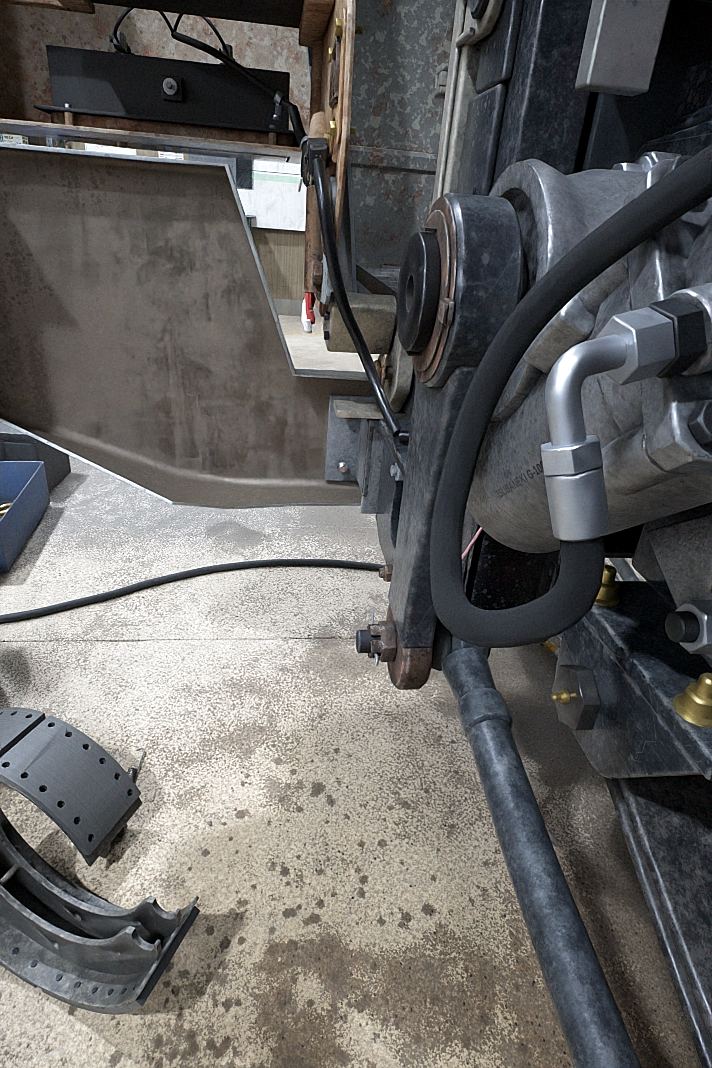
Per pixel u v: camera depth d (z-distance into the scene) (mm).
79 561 1807
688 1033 851
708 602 373
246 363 999
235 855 1033
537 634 249
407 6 1680
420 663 529
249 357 995
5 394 954
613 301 282
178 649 1490
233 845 1048
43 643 1472
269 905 963
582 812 1161
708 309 217
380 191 1832
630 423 281
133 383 984
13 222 852
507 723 497
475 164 570
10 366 937
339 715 1336
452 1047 816
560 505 229
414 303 386
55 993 820
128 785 1032
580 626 486
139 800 1057
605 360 219
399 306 430
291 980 872
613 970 917
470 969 903
